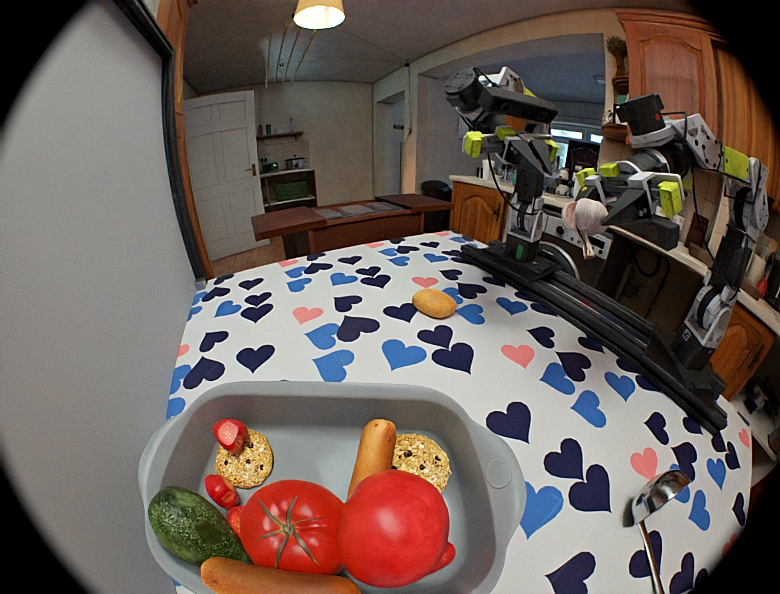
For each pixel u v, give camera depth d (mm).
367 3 1031
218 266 2464
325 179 3895
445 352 400
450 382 346
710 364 224
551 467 215
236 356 376
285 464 226
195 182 2074
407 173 3251
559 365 359
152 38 151
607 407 270
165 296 363
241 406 241
